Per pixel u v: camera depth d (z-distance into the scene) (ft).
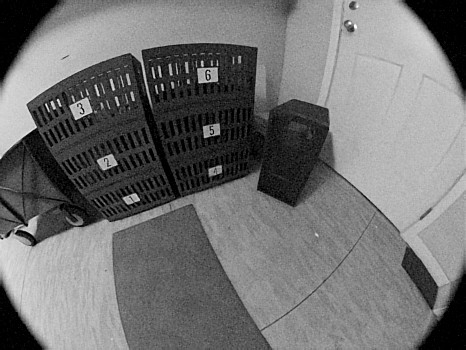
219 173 2.293
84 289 0.975
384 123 1.438
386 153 1.570
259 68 2.582
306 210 2.066
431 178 0.839
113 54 1.332
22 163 0.530
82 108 0.799
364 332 0.641
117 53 1.361
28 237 0.906
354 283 1.144
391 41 0.628
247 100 1.652
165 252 1.570
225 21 1.727
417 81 0.616
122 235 1.672
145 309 1.023
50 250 1.159
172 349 0.747
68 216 1.351
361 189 2.248
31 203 0.797
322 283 1.250
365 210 1.970
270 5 1.615
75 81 0.609
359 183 2.267
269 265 1.492
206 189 2.414
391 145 1.439
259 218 1.991
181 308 1.099
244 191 2.381
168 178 2.049
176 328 0.928
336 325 0.833
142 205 1.948
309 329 0.881
